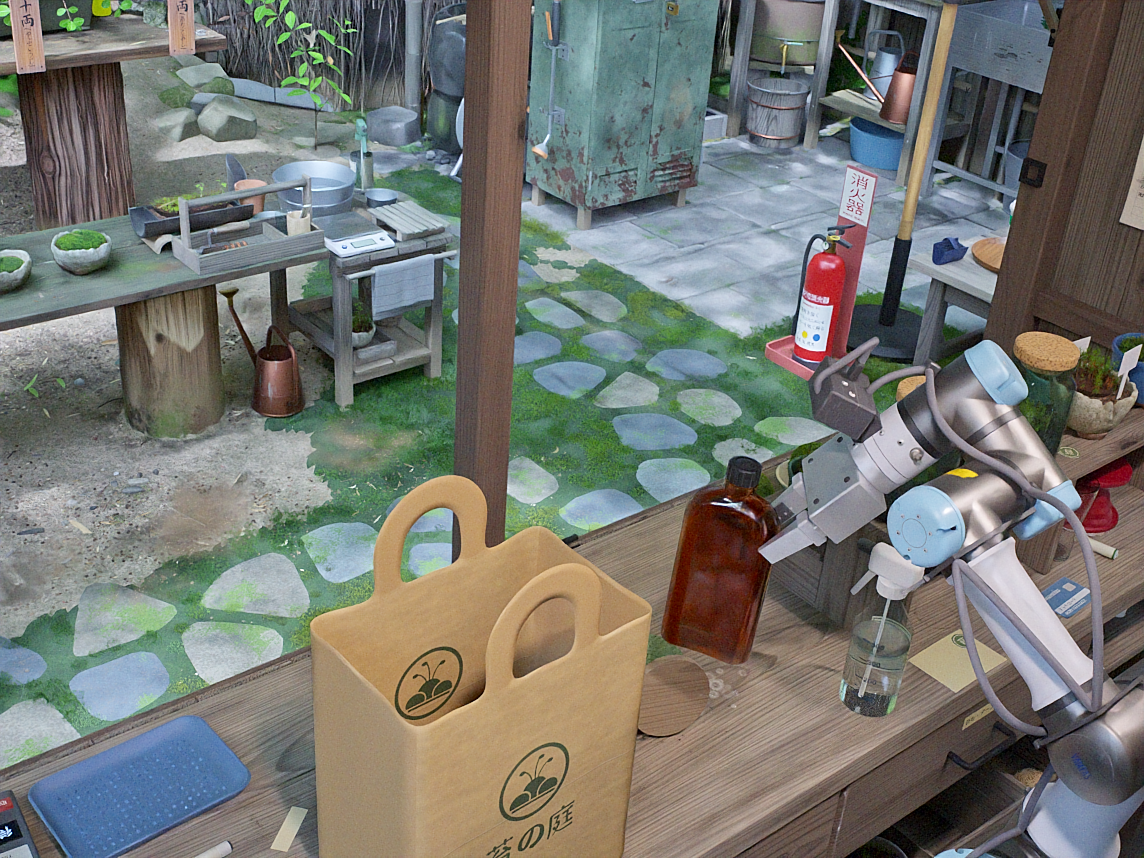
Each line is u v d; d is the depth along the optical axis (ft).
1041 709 3.457
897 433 3.914
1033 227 7.256
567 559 4.343
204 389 11.985
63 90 14.763
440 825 3.800
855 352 3.874
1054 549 6.178
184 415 11.966
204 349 11.816
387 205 12.811
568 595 3.751
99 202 15.491
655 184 17.336
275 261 11.480
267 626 9.896
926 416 3.870
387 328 13.466
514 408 12.951
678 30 16.413
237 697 5.165
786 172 19.495
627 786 4.393
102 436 12.030
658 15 16.092
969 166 20.342
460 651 4.415
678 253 16.587
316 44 20.099
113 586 10.168
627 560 6.118
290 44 19.986
